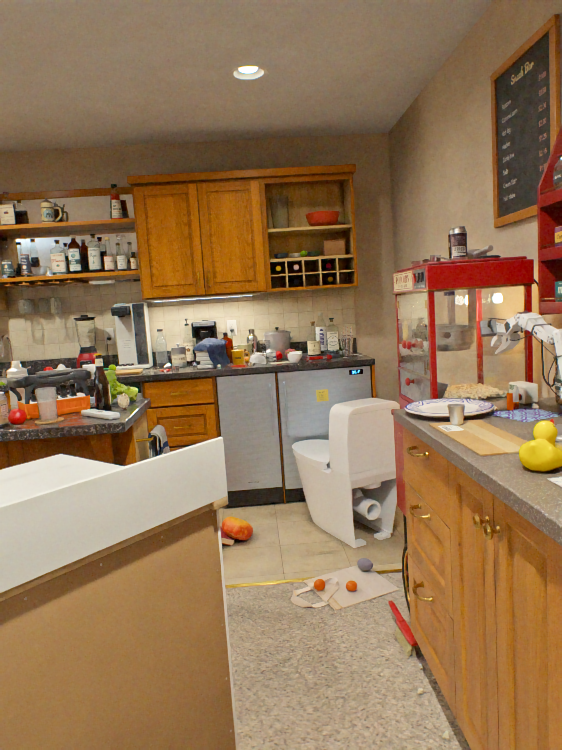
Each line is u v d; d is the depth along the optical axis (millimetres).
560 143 1838
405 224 3838
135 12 2253
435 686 1902
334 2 2277
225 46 2594
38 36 2391
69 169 3989
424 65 2955
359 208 4144
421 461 1753
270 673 2027
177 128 3699
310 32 2514
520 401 1877
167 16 2299
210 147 4031
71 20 2281
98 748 983
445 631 1658
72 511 920
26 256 3918
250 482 3702
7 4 2136
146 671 1060
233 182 3753
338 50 2712
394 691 1891
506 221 2320
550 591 1010
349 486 2889
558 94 1906
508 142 2278
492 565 1261
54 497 895
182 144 4017
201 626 1168
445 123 2977
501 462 1257
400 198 3913
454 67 2803
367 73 3010
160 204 3742
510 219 2284
